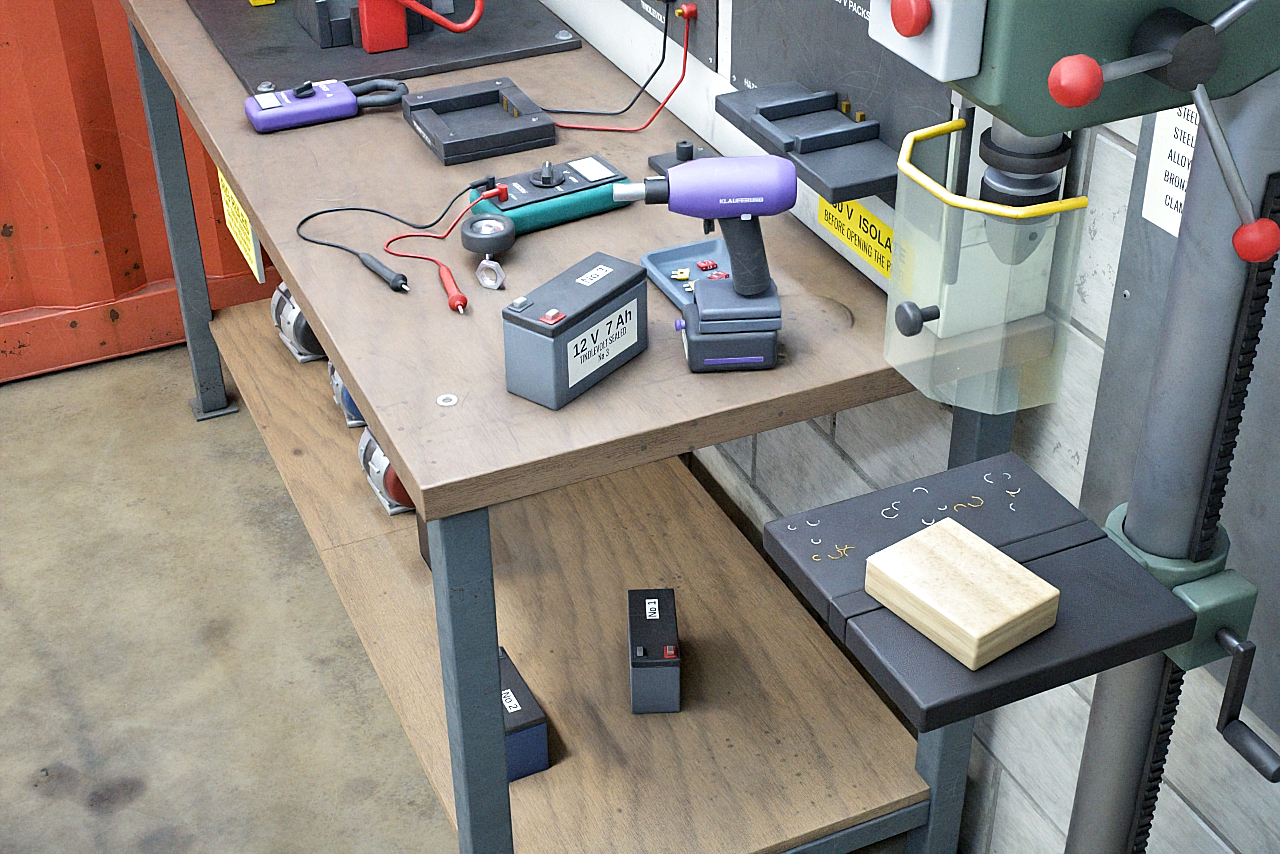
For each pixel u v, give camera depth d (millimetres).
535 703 2172
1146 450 1398
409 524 2648
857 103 1798
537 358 1640
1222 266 1276
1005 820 2198
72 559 2911
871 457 2298
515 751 2161
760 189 1615
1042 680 1278
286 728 2561
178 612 2790
